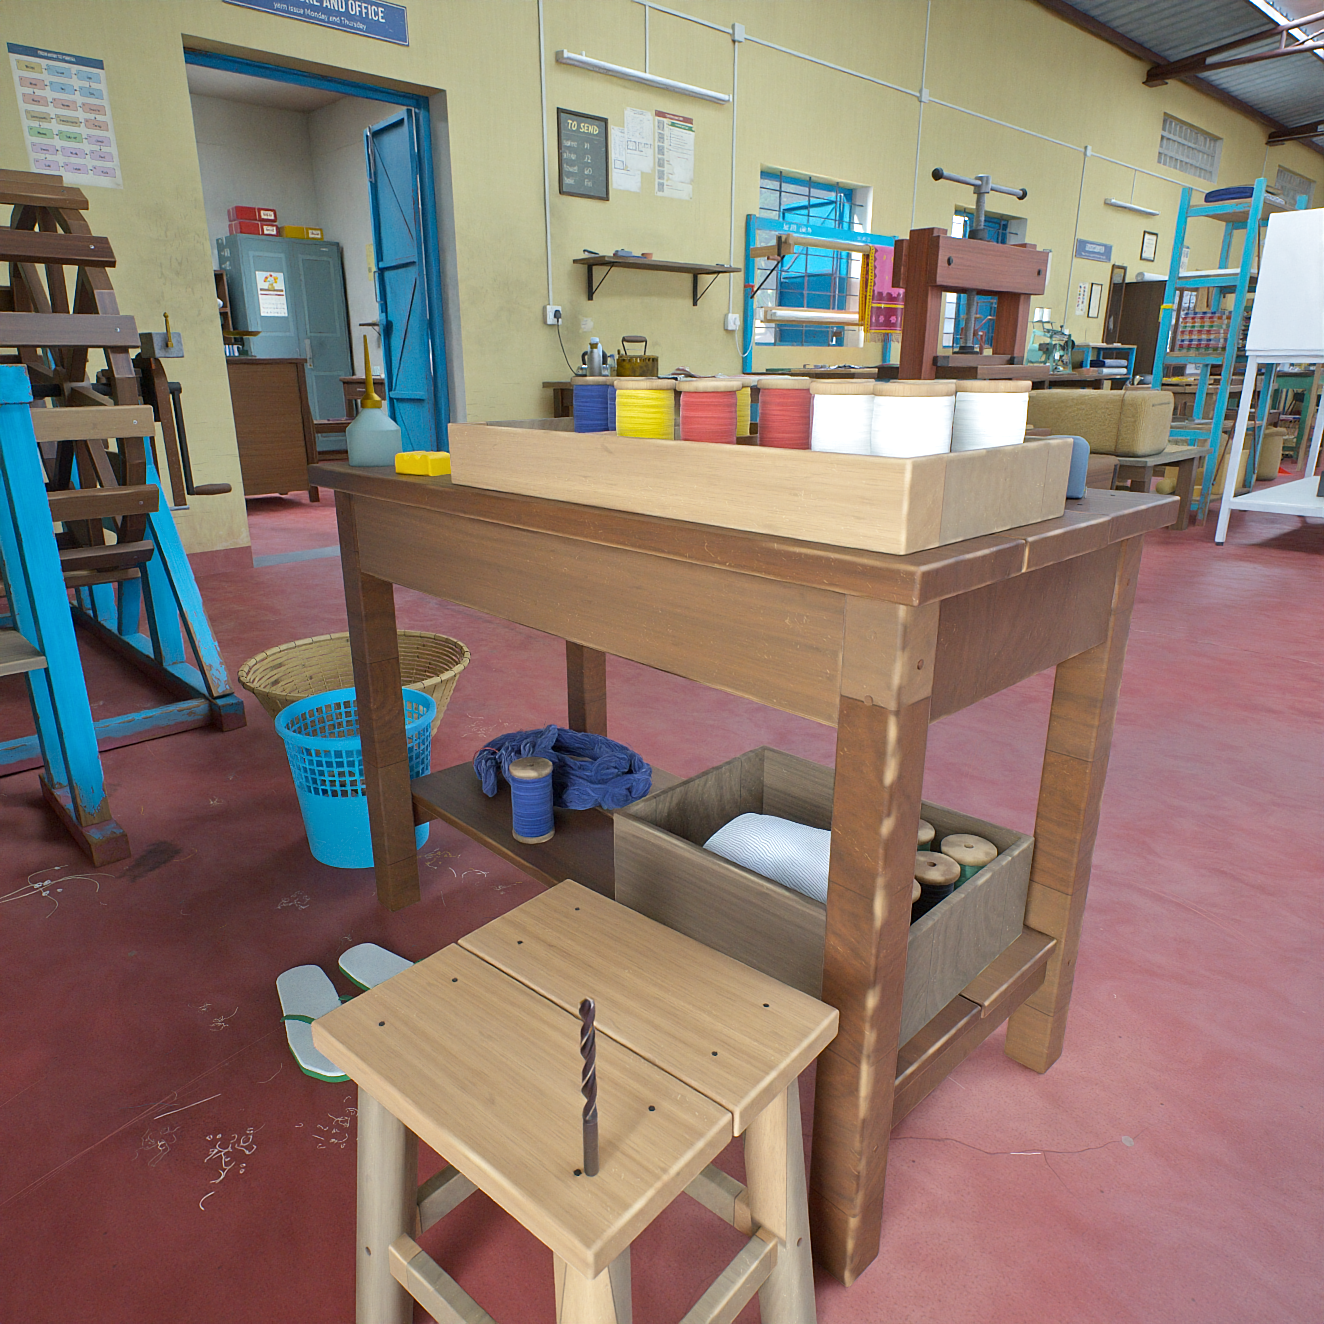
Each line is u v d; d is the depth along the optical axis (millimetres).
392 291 4943
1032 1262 931
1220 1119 1106
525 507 973
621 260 4802
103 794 1722
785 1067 695
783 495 754
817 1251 924
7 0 3158
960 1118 1109
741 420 1009
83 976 1375
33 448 1530
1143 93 8900
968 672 796
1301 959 1400
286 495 6445
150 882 1625
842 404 754
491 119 4443
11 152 3254
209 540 3992
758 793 1350
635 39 4892
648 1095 665
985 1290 903
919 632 716
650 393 918
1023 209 7888
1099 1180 1024
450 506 1081
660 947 832
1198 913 1518
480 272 4581
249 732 2286
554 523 943
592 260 4804
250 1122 1108
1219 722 2318
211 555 4011
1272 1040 1234
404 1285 791
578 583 982
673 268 5191
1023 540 750
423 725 1646
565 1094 666
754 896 1007
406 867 1524
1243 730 2268
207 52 3722
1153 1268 925
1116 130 8697
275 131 8223
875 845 761
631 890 1159
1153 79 8827
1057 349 7795
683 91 5146
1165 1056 1206
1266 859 1681
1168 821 1821
